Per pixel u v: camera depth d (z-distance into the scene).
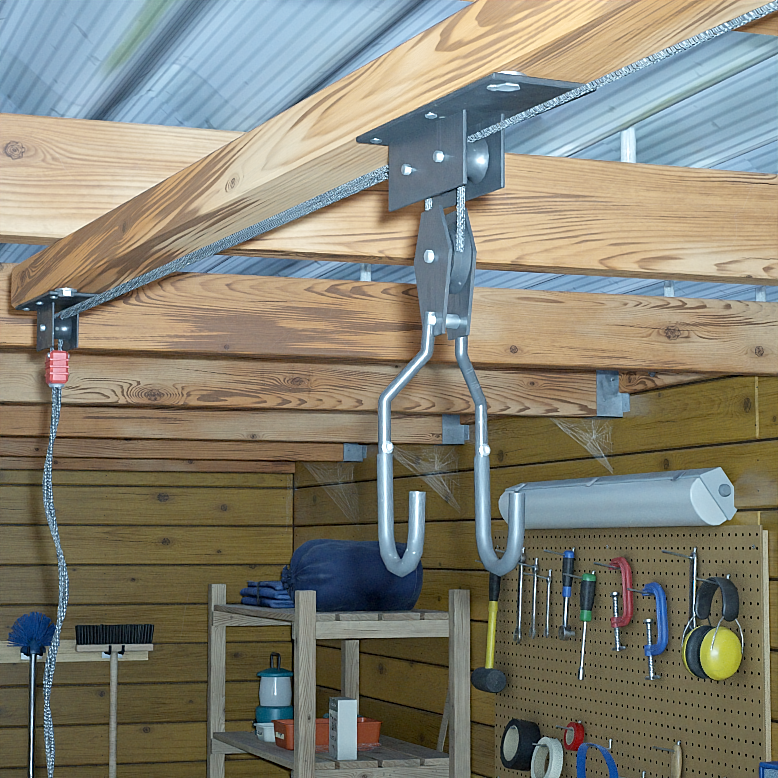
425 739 5.111
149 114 2.051
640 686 3.876
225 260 2.788
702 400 3.710
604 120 1.903
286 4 1.606
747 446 3.542
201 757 6.192
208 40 1.769
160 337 2.793
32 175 1.837
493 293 2.979
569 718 4.195
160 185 1.568
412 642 5.232
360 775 4.737
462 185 1.152
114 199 1.863
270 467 6.324
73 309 1.892
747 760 3.464
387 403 1.159
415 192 1.179
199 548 6.243
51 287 1.870
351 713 4.784
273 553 6.325
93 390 3.668
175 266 1.641
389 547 1.146
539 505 4.218
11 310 2.722
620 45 1.007
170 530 6.215
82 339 2.753
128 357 3.696
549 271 2.065
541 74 1.066
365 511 5.647
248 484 6.316
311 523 6.165
